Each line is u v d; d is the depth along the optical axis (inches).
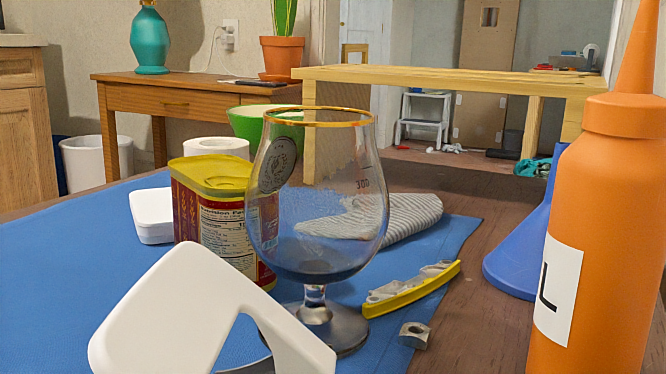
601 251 9.33
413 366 11.85
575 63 154.82
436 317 13.95
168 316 7.07
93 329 12.85
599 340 9.73
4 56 70.88
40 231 18.81
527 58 173.93
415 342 12.39
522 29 172.48
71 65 95.40
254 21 76.51
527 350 12.59
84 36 92.22
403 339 12.48
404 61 184.91
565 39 167.68
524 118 178.87
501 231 20.34
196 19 80.91
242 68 79.37
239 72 79.78
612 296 9.45
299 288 15.26
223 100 66.21
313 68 25.07
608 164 9.05
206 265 8.66
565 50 163.50
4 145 72.74
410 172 28.78
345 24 174.09
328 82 25.40
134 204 19.52
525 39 172.81
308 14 71.74
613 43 127.04
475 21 174.49
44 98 77.04
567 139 20.10
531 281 14.99
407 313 14.01
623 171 8.91
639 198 8.91
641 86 9.11
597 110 9.28
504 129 181.81
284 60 67.84
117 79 72.49
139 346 6.30
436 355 12.28
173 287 7.60
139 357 6.17
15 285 14.95
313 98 24.47
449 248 18.45
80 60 94.08
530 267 15.14
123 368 5.89
